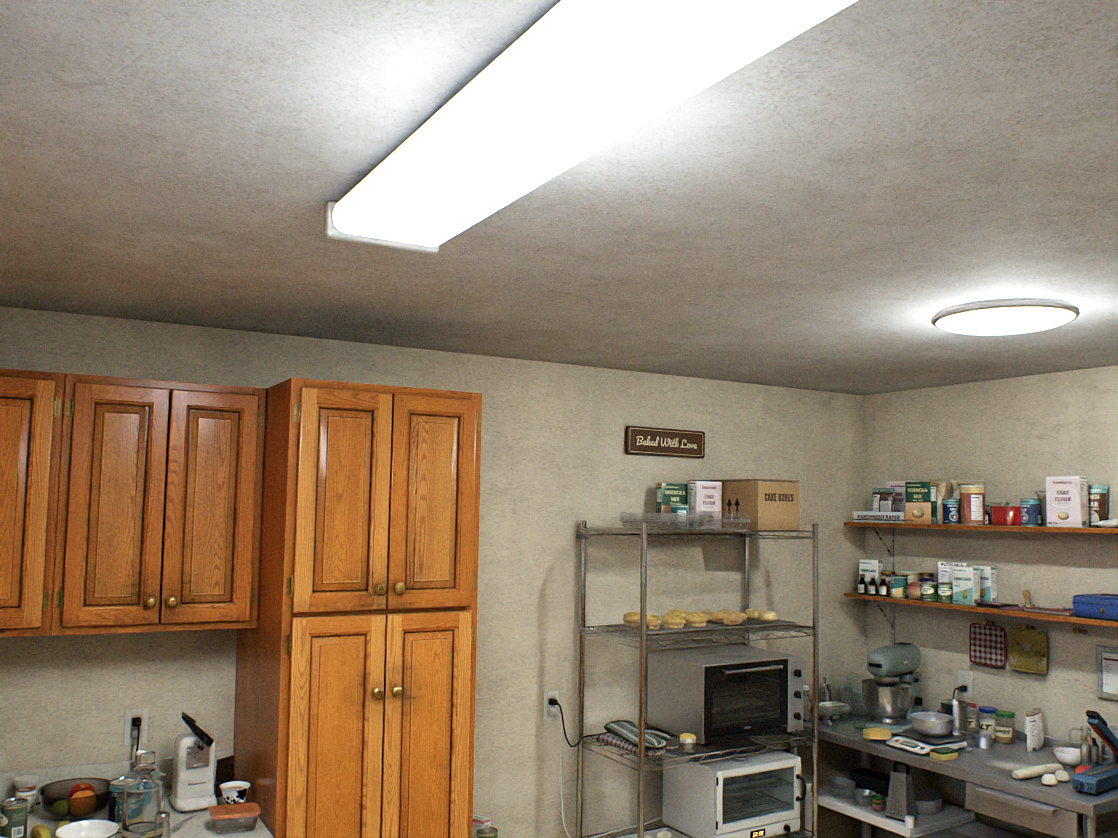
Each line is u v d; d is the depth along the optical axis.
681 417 4.152
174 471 2.777
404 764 2.765
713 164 1.594
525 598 3.702
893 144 1.486
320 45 1.194
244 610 2.851
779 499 3.878
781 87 1.294
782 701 3.772
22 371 2.607
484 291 2.580
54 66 1.250
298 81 1.299
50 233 2.057
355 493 2.741
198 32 1.160
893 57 1.197
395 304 2.765
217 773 2.907
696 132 1.459
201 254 2.227
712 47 1.041
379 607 2.752
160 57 1.227
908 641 4.412
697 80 1.124
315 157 1.589
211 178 1.697
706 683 3.585
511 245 2.118
